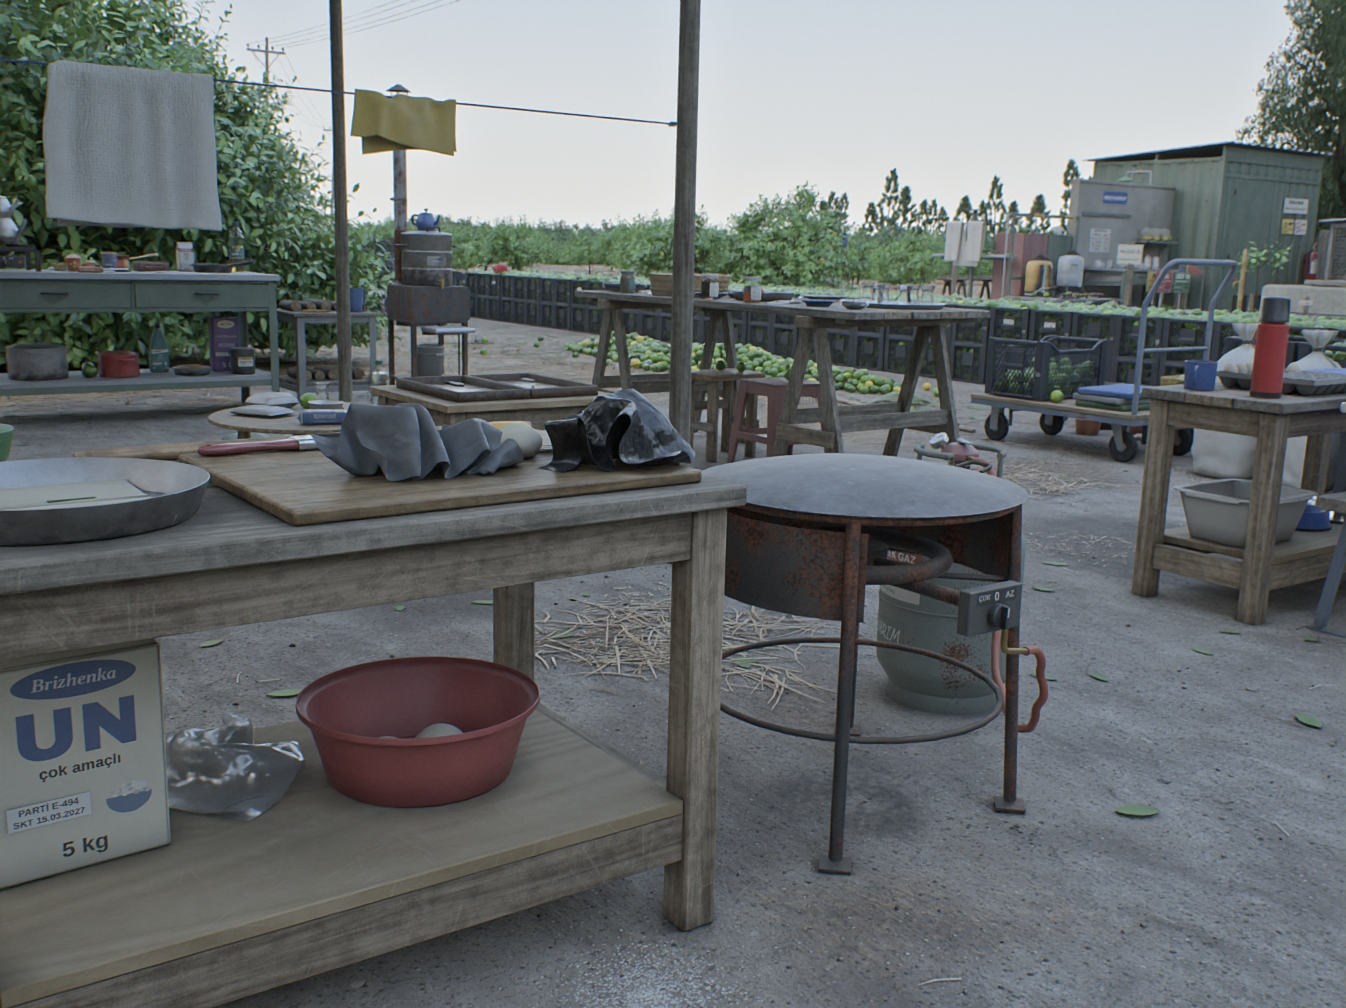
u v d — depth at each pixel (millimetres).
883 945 1772
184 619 1318
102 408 7065
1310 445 4094
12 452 5578
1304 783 2367
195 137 2889
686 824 1764
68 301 6299
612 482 1616
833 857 1989
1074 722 2646
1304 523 3740
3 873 1467
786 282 21020
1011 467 5822
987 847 2087
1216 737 2584
